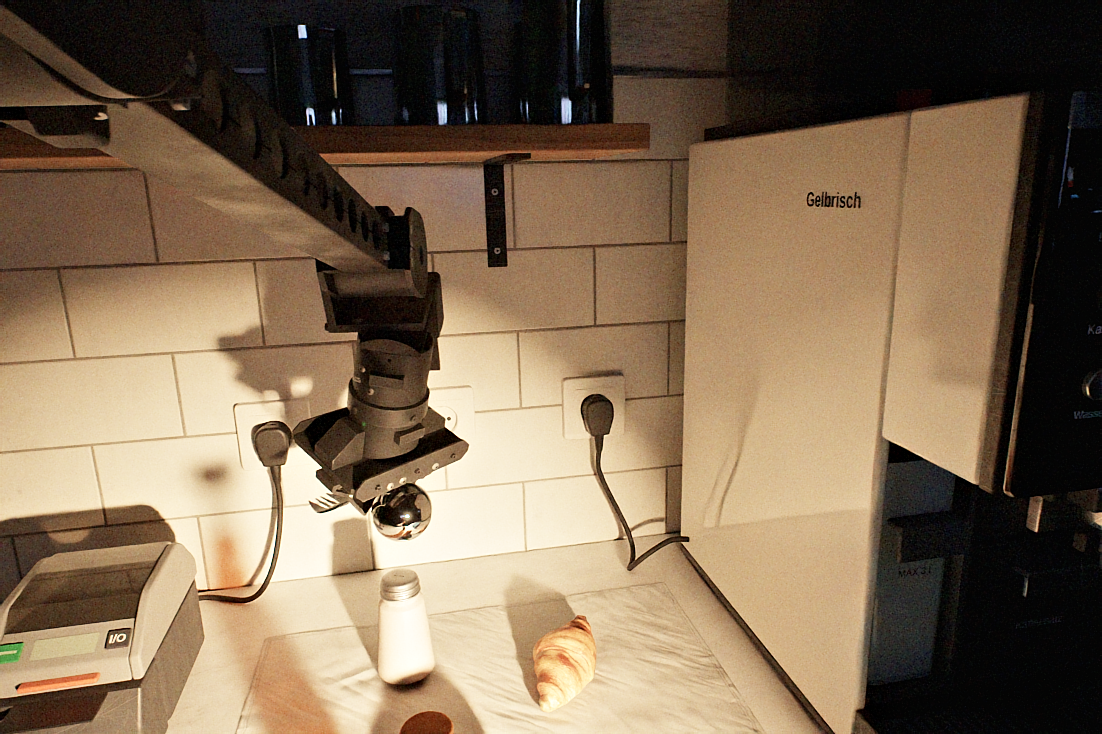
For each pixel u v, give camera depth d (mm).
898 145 488
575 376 944
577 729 661
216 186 255
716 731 655
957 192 440
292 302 849
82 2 116
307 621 838
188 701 711
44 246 782
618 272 923
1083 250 386
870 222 523
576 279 914
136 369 830
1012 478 417
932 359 471
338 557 934
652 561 953
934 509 602
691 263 852
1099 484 427
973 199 428
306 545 921
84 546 864
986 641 602
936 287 463
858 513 563
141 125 192
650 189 907
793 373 643
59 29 110
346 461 552
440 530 955
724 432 795
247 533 902
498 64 835
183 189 258
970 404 442
